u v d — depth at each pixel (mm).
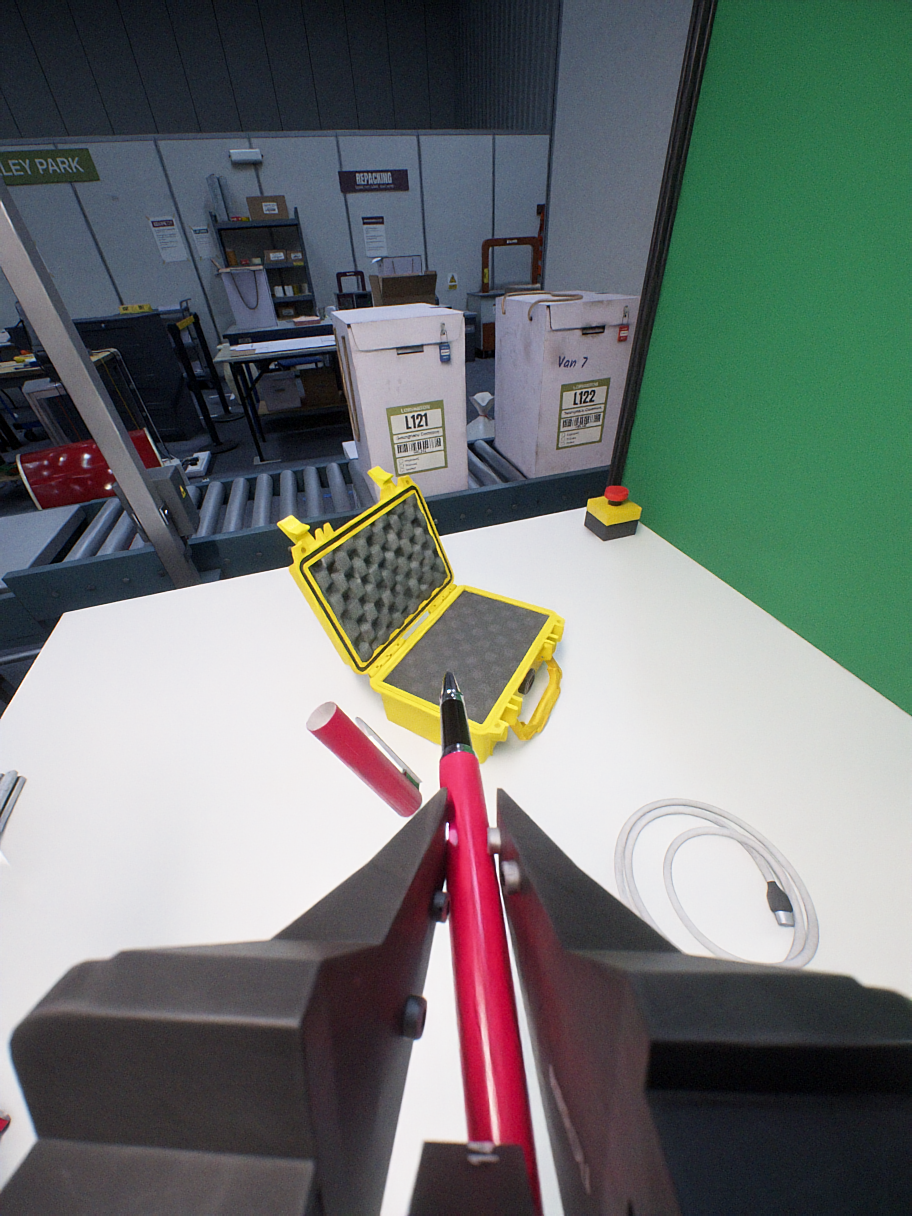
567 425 1165
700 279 591
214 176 4857
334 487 1302
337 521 1072
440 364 980
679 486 716
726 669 539
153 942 347
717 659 552
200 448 3890
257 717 518
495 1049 74
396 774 172
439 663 481
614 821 404
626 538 789
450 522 1166
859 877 357
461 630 521
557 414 1139
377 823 414
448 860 106
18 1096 282
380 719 507
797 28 422
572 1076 57
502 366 1283
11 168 4591
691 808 402
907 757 436
